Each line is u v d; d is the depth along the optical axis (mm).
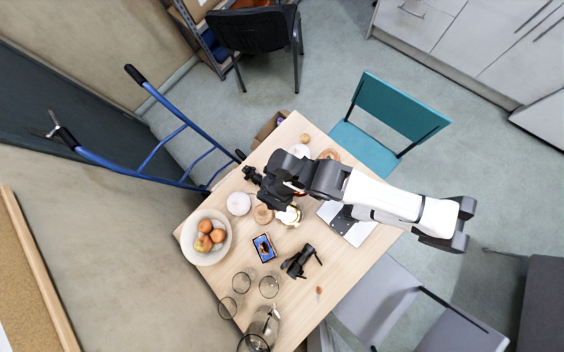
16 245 416
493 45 1171
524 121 1305
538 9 955
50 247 474
